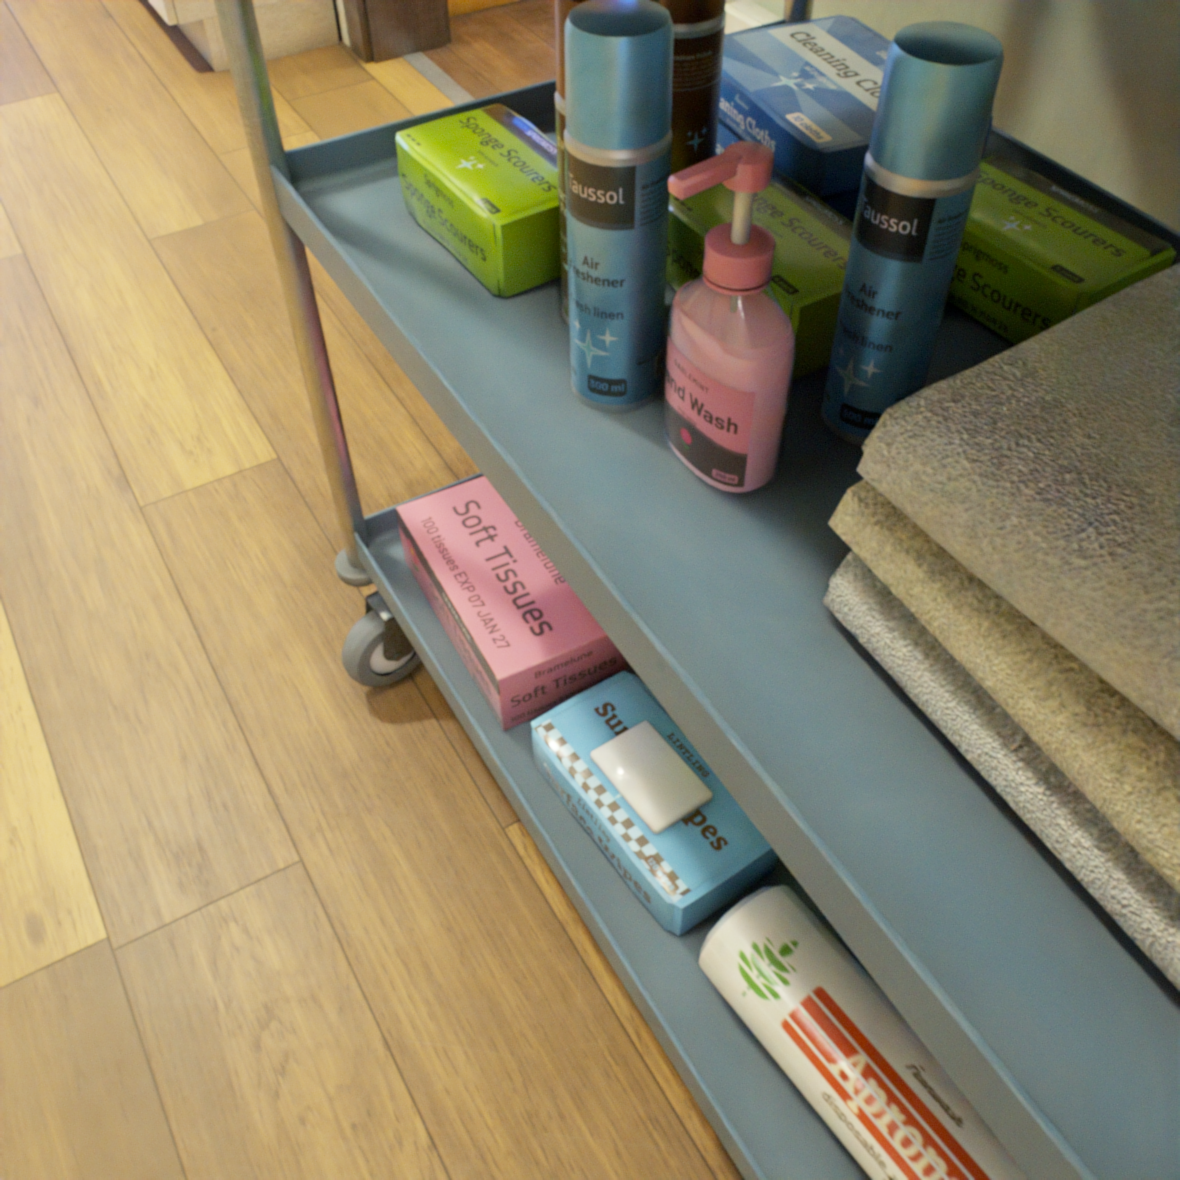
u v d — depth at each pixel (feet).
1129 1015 1.408
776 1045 2.419
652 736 2.929
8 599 4.247
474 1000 3.216
